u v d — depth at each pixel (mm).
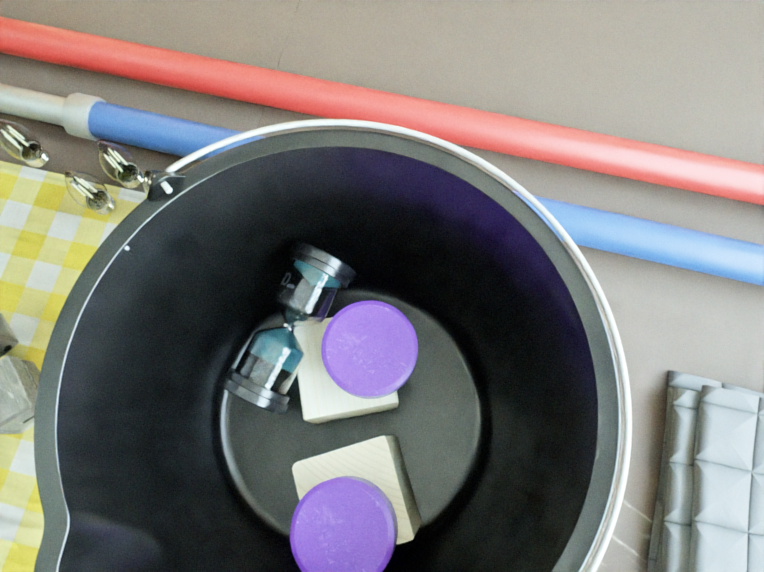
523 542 405
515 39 756
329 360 516
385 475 507
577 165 666
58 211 693
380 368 514
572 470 390
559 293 409
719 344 643
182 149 666
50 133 724
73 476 378
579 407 400
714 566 551
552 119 723
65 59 705
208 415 597
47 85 744
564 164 673
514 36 757
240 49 756
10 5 779
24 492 605
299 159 440
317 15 769
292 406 622
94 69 710
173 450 514
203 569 443
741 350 641
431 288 604
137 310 452
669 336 646
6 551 590
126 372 455
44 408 377
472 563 447
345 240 563
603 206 690
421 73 743
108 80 745
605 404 375
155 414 496
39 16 773
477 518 514
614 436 369
